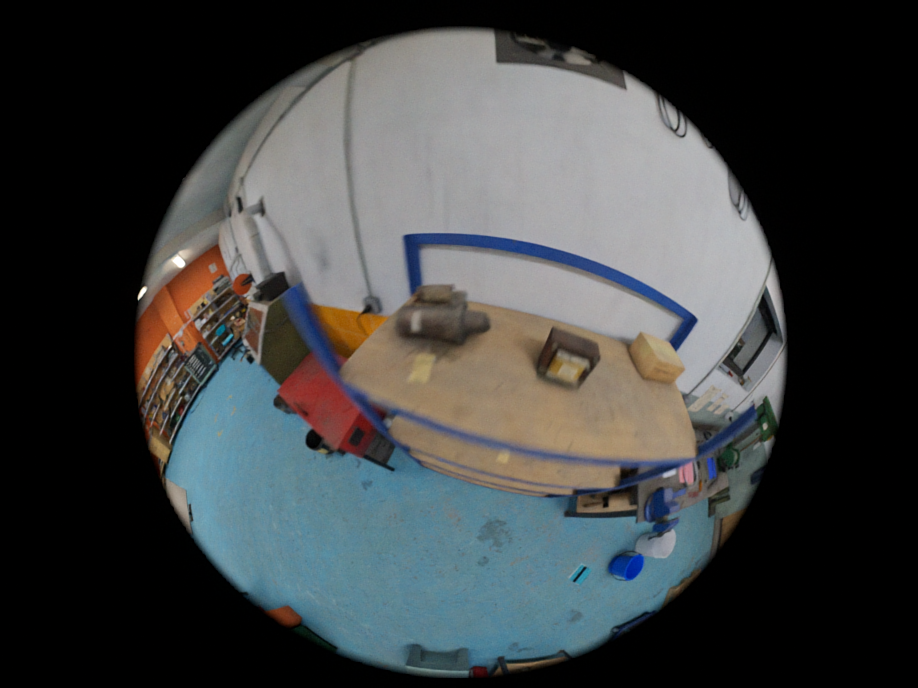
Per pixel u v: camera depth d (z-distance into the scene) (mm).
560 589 398
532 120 165
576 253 406
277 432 1315
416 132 251
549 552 723
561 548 726
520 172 300
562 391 357
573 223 350
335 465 1242
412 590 497
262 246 556
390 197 439
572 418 308
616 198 238
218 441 792
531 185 319
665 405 289
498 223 432
